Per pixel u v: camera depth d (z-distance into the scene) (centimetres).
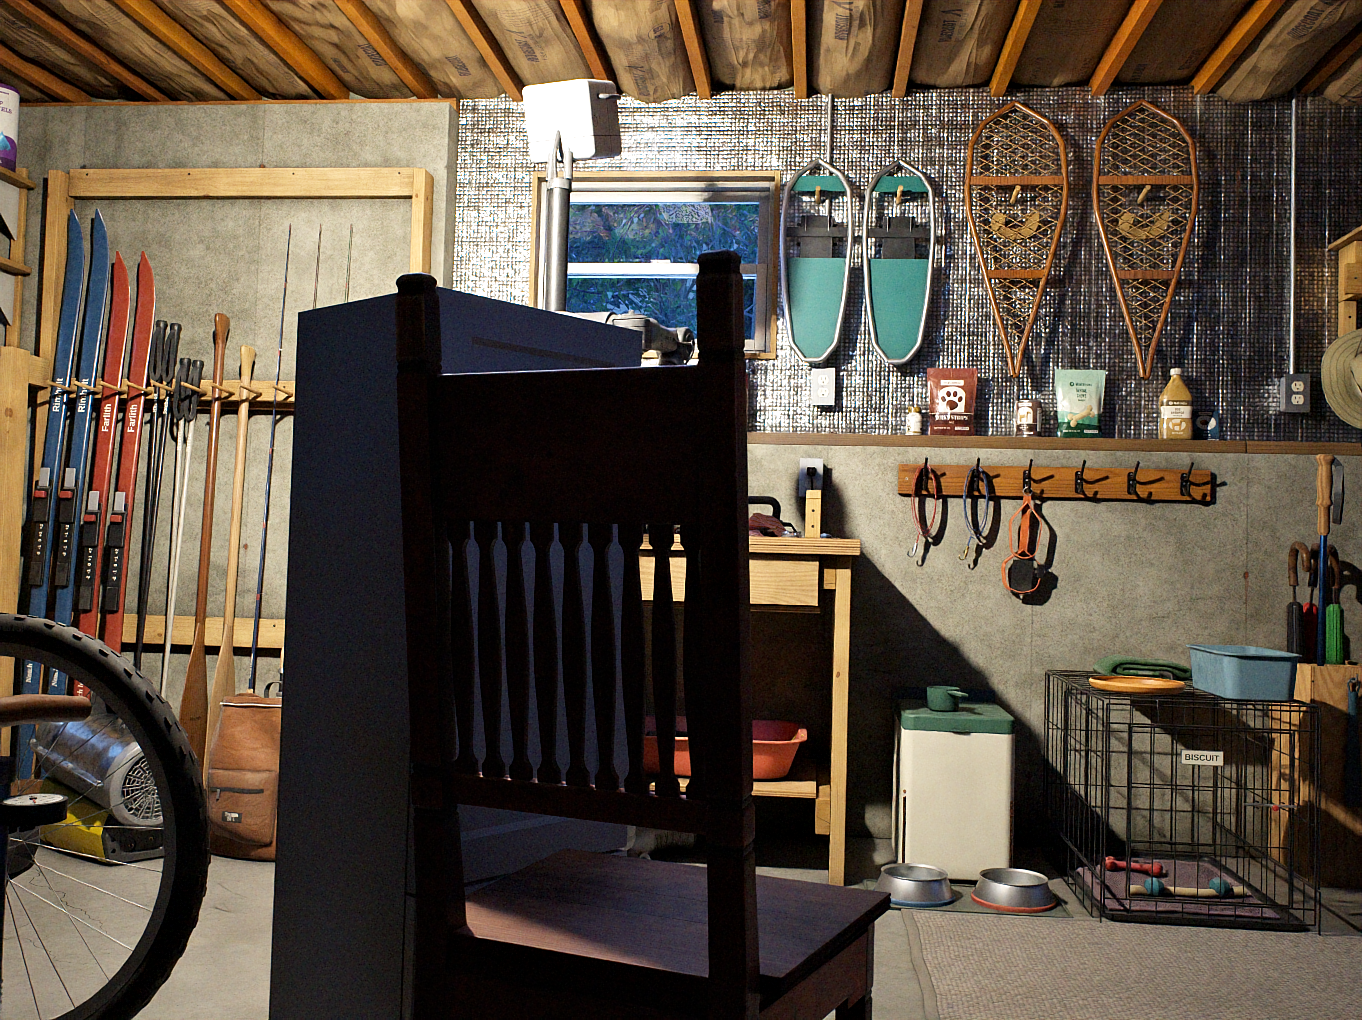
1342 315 371.7
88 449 403.7
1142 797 364.5
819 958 122.5
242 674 394.9
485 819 164.7
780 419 391.8
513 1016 120.3
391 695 160.4
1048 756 354.8
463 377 120.0
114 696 181.4
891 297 382.4
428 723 122.8
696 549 111.8
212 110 404.4
